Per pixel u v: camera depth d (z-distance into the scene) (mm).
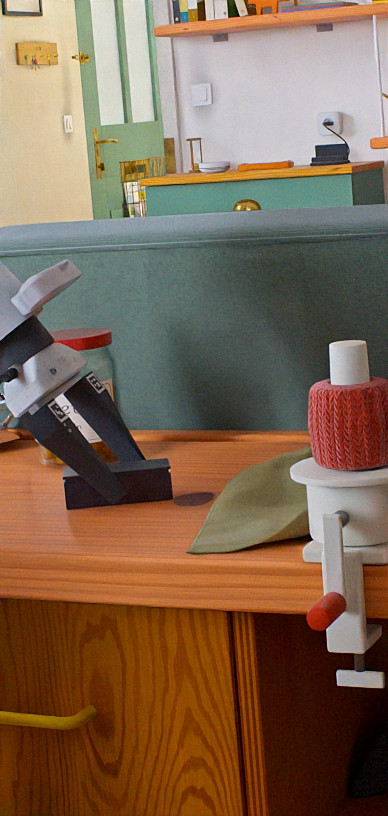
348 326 1535
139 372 1650
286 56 5649
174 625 1233
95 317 1646
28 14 7089
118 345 1648
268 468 1289
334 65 5585
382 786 1377
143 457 1397
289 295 1546
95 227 1661
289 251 1541
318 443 1118
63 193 7439
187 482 1409
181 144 5874
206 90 5783
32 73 7167
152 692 1253
